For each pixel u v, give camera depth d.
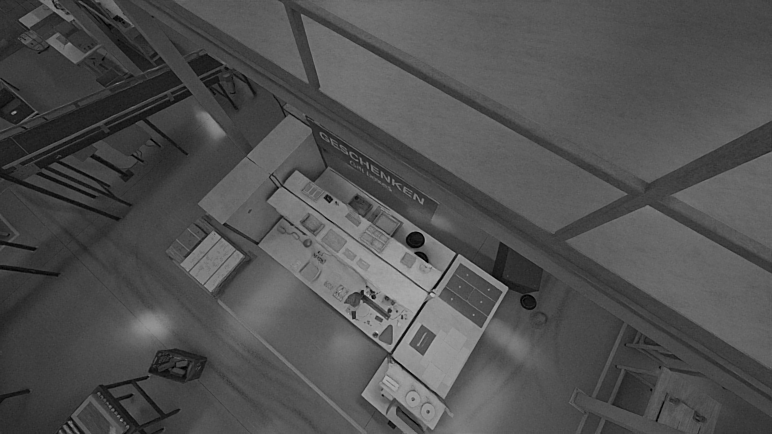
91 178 5.223
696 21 1.808
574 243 1.342
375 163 2.100
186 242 4.972
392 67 1.711
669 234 1.351
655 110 1.586
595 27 1.801
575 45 1.753
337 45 1.775
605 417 3.746
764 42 1.743
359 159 2.229
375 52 1.003
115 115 4.395
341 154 2.385
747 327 1.213
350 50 1.760
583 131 1.546
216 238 4.987
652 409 3.539
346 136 1.854
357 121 1.510
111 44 5.422
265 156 3.709
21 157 3.937
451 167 1.483
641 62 1.702
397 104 1.621
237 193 3.538
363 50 1.759
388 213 4.351
